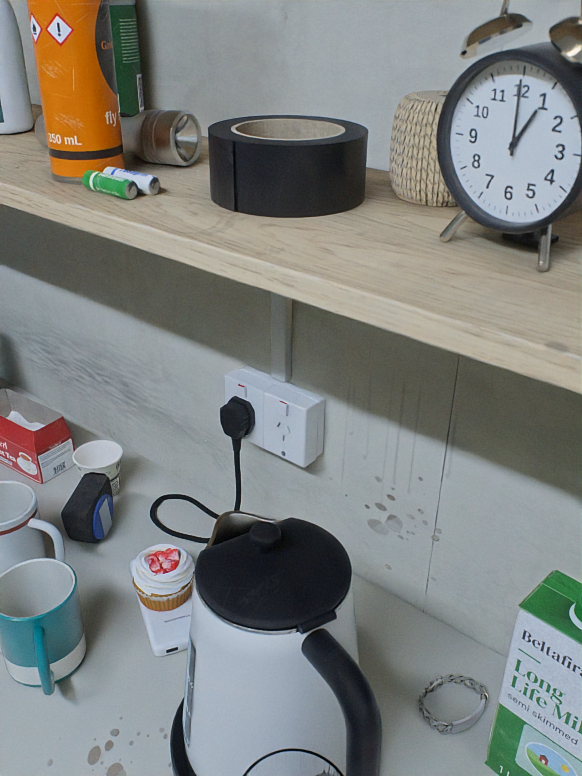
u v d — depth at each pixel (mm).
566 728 565
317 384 782
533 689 576
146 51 757
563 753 577
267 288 435
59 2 513
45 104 555
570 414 609
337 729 573
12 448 998
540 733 588
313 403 767
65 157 566
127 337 974
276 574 540
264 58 667
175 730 654
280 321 765
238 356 846
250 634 513
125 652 755
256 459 898
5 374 1245
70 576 724
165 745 665
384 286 398
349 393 758
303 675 530
